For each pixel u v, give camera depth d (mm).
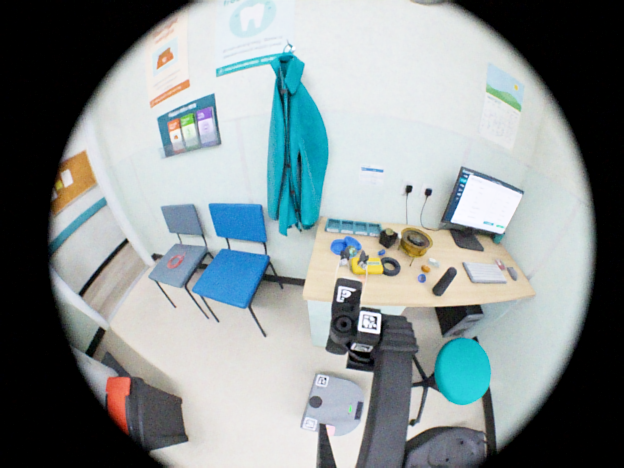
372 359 241
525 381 350
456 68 388
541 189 470
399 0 221
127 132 651
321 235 853
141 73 388
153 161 835
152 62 364
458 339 606
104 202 1317
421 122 610
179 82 508
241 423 627
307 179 736
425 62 418
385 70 488
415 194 853
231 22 325
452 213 745
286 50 461
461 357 532
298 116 592
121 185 976
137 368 676
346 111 640
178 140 718
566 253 314
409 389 152
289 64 430
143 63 343
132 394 307
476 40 240
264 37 409
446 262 708
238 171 883
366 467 82
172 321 1092
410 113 596
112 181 894
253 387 828
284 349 1059
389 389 156
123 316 974
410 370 172
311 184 771
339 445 565
